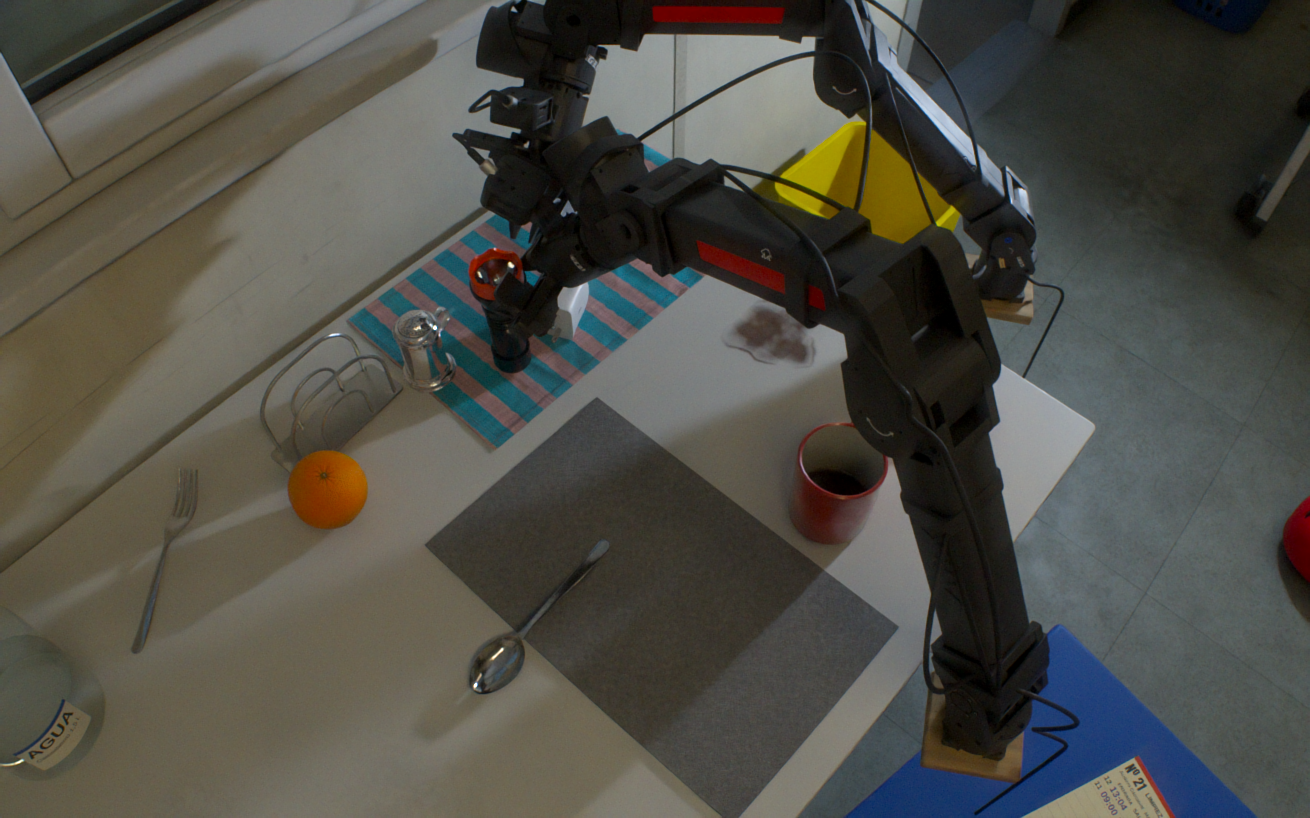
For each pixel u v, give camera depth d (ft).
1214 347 6.514
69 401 2.876
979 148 3.113
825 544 2.981
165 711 2.640
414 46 2.974
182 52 2.467
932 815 3.344
